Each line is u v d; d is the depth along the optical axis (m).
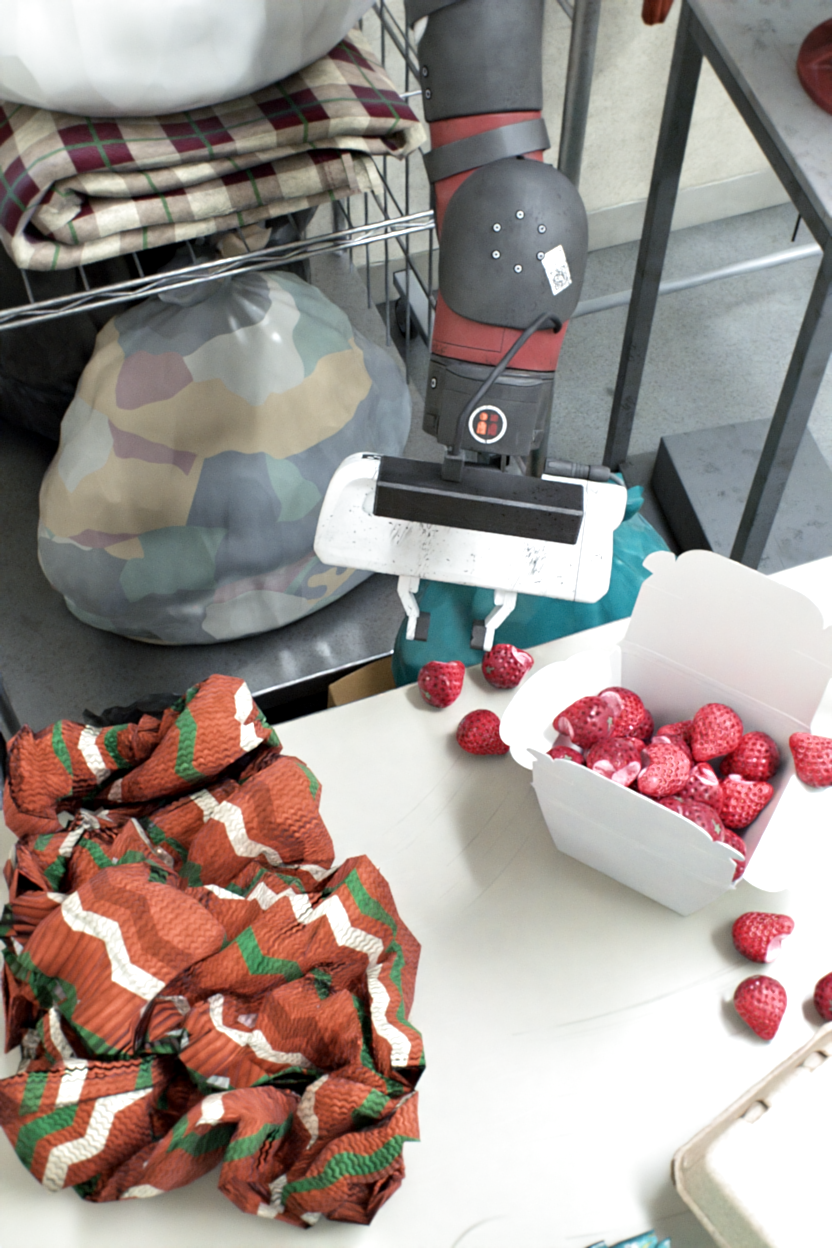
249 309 1.491
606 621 1.300
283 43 1.181
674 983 0.864
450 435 0.866
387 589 1.899
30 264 1.232
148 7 1.088
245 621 1.788
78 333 1.812
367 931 0.794
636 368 1.893
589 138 2.345
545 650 1.007
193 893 0.805
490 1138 0.810
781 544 1.837
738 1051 0.840
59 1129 0.757
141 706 1.405
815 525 1.856
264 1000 0.778
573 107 1.233
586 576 0.931
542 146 0.989
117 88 1.144
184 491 1.567
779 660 0.840
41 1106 0.752
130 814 0.888
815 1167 0.734
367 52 1.369
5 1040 0.817
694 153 2.455
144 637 1.794
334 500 0.917
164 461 1.553
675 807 0.815
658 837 0.778
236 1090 0.743
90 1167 0.767
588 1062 0.836
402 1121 0.711
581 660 0.899
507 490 0.821
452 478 0.819
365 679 1.693
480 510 0.818
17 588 1.898
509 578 0.933
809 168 1.279
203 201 1.258
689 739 0.887
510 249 0.850
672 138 1.590
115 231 1.235
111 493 1.569
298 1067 0.788
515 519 0.820
